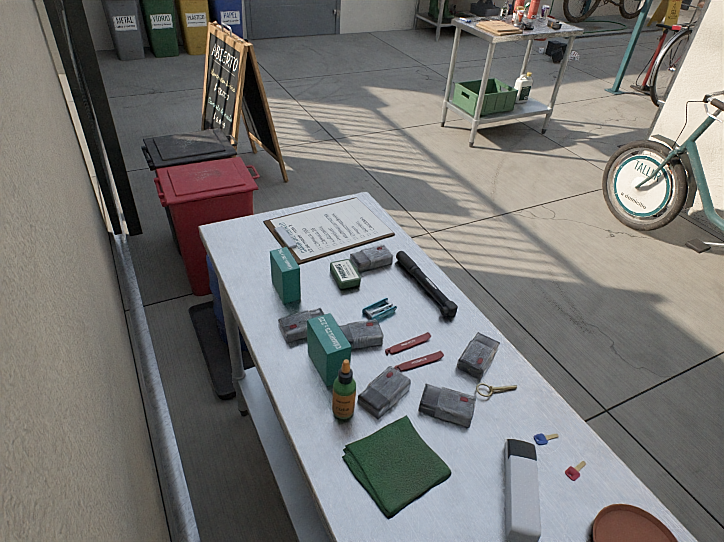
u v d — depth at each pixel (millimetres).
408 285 1301
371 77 5154
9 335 515
